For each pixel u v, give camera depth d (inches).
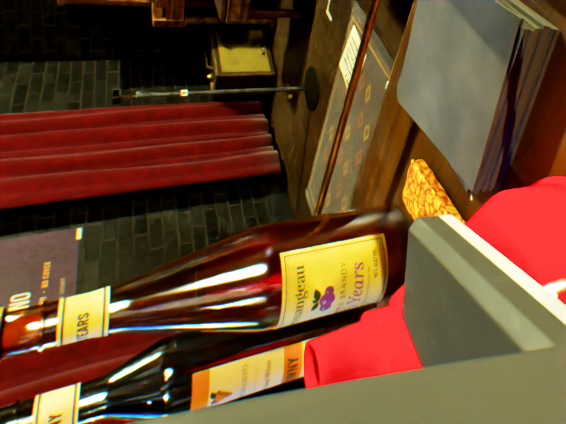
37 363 93.86
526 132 14.48
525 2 14.58
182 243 125.06
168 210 131.05
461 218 16.80
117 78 163.19
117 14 162.10
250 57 154.55
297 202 136.23
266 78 153.61
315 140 125.15
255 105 158.31
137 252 120.67
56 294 109.63
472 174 14.68
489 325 2.87
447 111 15.85
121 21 163.74
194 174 132.95
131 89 160.94
